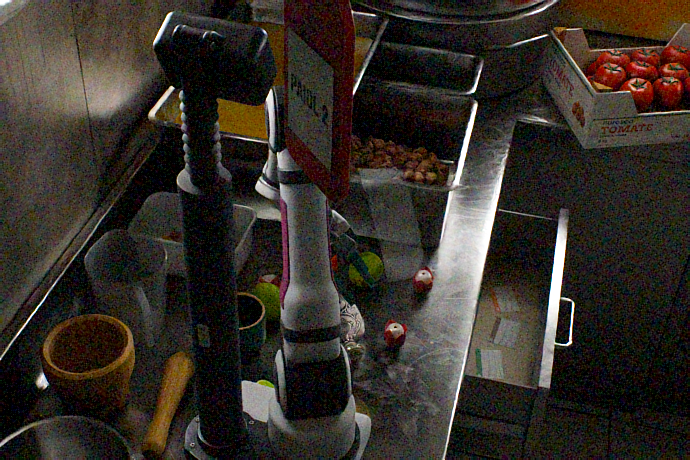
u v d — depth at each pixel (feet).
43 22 4.352
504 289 6.598
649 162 7.024
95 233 5.125
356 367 4.981
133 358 4.567
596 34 8.036
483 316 6.383
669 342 7.987
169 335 5.096
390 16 6.687
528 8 6.859
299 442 3.617
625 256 7.583
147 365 4.920
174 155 6.066
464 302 5.402
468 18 6.692
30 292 4.690
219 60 2.770
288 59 1.358
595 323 8.072
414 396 4.845
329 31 1.224
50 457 4.345
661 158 6.874
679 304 7.724
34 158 4.493
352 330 5.009
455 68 6.713
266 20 6.770
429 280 5.370
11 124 4.242
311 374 3.507
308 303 3.407
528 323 6.351
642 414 8.681
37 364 4.740
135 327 5.130
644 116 6.592
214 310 3.275
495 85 7.064
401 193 5.518
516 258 6.812
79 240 5.034
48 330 4.790
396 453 4.563
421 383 4.915
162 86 5.861
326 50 1.247
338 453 3.711
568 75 6.831
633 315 7.926
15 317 4.590
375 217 5.681
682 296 7.668
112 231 5.338
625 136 6.672
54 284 4.771
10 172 4.307
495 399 5.459
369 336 5.160
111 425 4.614
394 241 5.780
